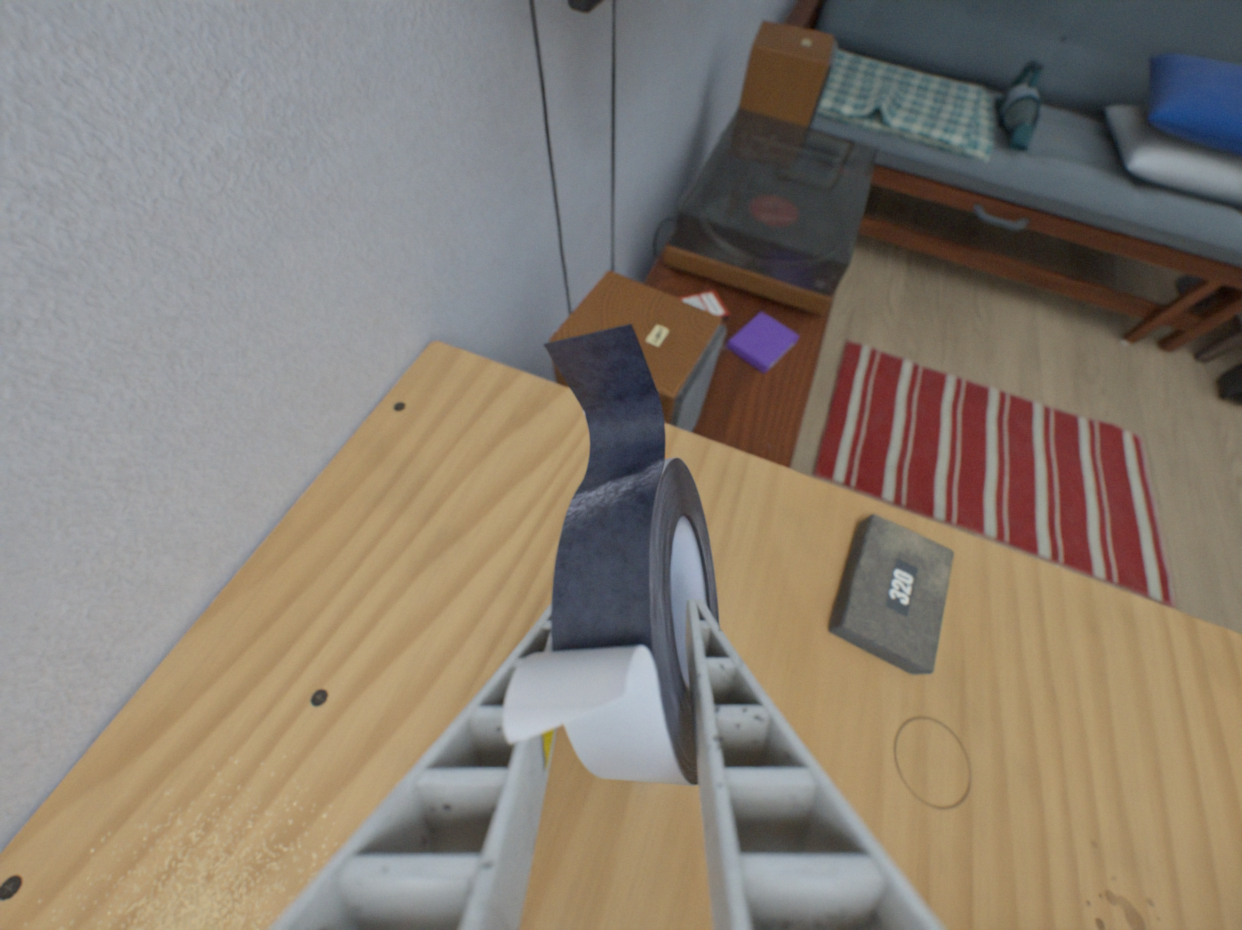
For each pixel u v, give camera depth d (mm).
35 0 160
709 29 889
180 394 247
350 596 313
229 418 277
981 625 337
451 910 61
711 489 373
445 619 311
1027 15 1555
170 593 281
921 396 1550
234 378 271
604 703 70
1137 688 325
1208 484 1475
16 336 184
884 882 58
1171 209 1394
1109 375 1674
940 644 329
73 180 183
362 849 62
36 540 212
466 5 332
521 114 437
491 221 452
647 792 274
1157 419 1590
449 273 420
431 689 291
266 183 250
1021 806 285
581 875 254
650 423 120
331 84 263
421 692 290
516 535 343
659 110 787
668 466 117
